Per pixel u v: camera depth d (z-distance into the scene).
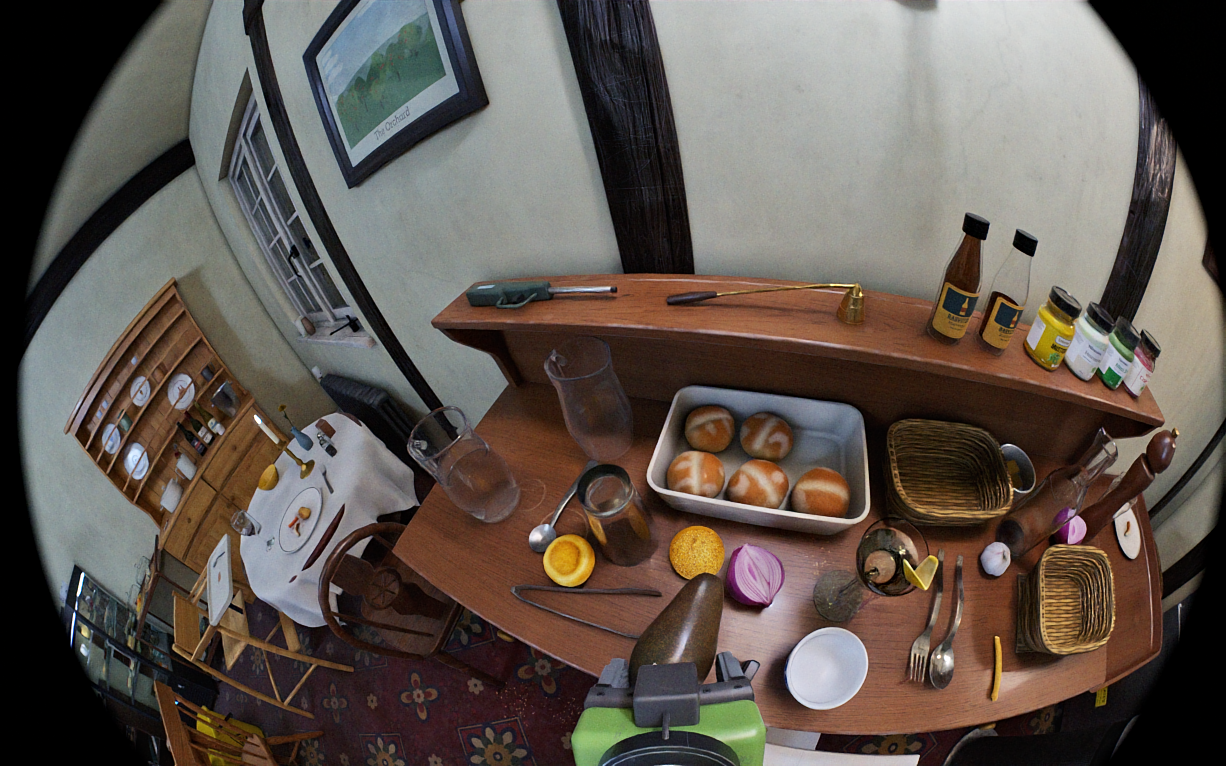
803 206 0.344
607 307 0.426
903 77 0.175
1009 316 0.199
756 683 0.288
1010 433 0.342
